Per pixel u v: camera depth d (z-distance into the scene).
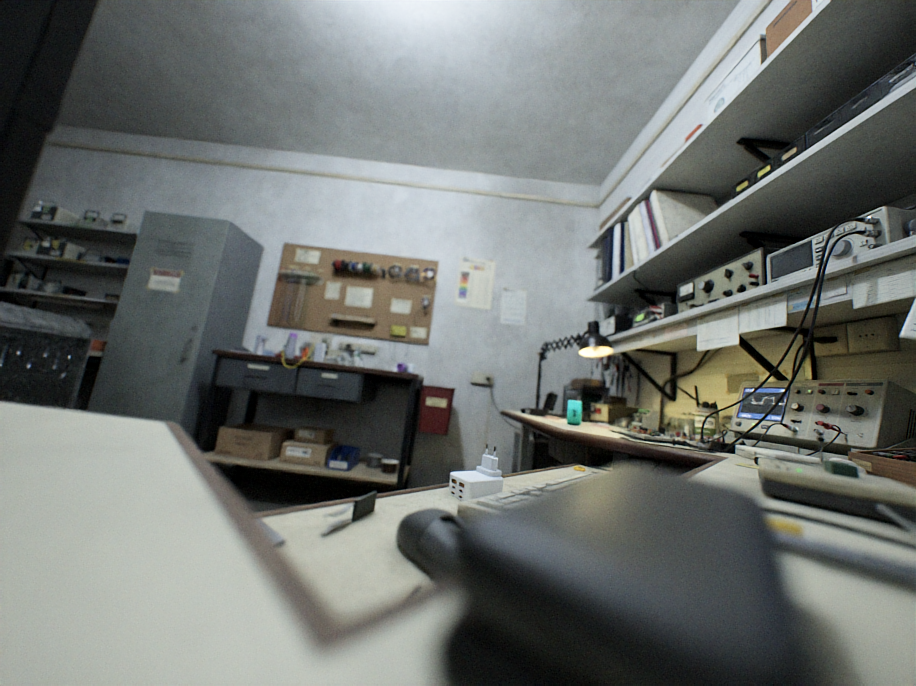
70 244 2.501
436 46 1.851
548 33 1.718
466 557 0.069
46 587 0.092
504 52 1.839
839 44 0.835
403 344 2.616
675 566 0.060
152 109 2.584
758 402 0.952
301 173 2.843
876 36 0.809
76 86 2.447
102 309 2.641
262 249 2.699
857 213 0.932
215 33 1.928
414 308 2.646
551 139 2.404
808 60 0.879
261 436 2.085
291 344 2.096
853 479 0.316
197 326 2.160
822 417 0.788
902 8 0.752
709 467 0.505
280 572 0.111
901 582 0.157
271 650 0.080
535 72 1.929
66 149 2.870
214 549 0.120
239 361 2.061
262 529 0.144
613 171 2.621
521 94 2.079
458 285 2.696
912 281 0.558
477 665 0.064
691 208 1.384
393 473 2.126
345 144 2.711
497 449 2.491
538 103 2.127
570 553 0.062
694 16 1.570
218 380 2.041
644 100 2.020
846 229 0.682
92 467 0.188
